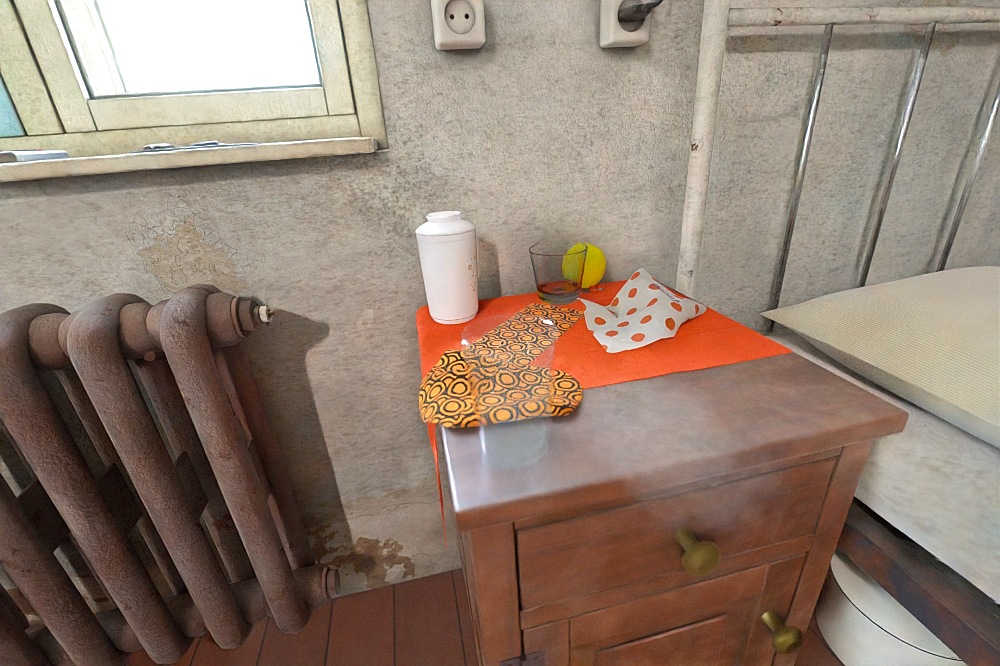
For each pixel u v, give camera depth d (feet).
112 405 1.644
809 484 1.343
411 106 1.991
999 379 1.357
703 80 2.035
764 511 1.346
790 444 1.178
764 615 1.574
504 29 1.951
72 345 1.552
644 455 1.155
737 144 2.393
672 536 1.295
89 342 1.562
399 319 2.364
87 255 1.939
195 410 1.721
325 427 2.510
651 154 2.311
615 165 2.292
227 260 2.071
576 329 1.896
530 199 2.266
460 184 2.165
